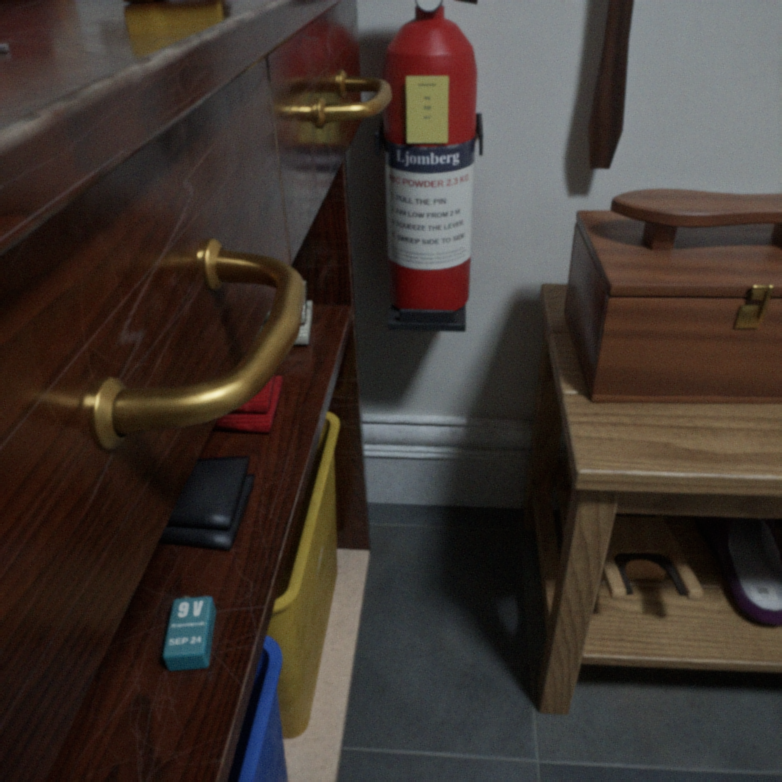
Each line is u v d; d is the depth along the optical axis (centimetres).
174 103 20.8
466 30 82.2
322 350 72.4
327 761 78.2
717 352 69.6
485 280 100.9
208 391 19.7
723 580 93.6
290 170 40.7
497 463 118.4
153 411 19.3
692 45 80.8
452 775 85.9
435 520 122.2
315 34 46.2
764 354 69.4
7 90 16.2
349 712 93.2
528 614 105.5
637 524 94.5
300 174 43.3
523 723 91.2
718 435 69.0
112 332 20.0
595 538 72.3
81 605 18.7
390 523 122.0
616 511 70.9
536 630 103.1
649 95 84.5
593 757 87.1
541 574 101.0
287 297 24.2
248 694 42.2
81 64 18.8
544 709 91.5
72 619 18.2
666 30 80.2
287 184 40.1
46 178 14.4
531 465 111.5
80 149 15.7
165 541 50.4
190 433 26.3
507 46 82.8
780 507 68.7
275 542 50.7
